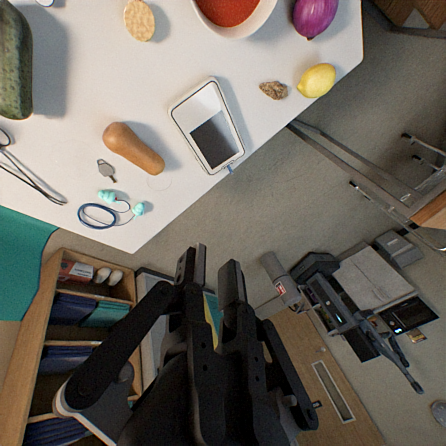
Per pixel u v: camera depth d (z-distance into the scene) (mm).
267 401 96
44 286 1357
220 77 400
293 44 397
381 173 1093
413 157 1943
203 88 382
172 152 478
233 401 94
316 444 2711
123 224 576
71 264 1569
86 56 324
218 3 306
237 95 432
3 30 250
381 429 2567
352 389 2743
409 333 2586
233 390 98
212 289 2749
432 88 1473
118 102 379
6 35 254
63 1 280
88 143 413
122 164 463
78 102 362
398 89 1393
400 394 2592
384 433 2541
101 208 516
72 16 292
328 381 3032
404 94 1437
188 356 93
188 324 102
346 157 1713
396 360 2060
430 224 615
